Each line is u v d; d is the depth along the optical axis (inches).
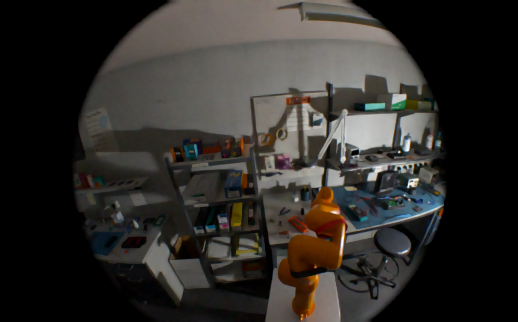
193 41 37.45
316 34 40.86
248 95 50.18
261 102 50.51
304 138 55.94
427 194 51.07
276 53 45.99
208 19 27.40
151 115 50.18
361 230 42.74
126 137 52.13
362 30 36.05
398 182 58.37
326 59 47.28
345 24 33.18
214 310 56.38
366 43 45.54
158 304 57.65
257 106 50.90
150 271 46.84
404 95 45.51
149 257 47.74
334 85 50.46
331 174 63.09
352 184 64.41
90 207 62.01
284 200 59.48
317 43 45.36
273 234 44.66
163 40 32.85
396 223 43.18
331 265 18.40
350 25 33.52
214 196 47.66
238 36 38.65
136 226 56.06
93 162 54.39
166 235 59.93
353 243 78.30
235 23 30.92
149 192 60.90
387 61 47.81
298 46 45.51
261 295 60.94
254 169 44.50
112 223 60.42
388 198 53.11
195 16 25.27
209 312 55.67
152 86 46.84
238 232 52.88
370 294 54.26
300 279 20.83
